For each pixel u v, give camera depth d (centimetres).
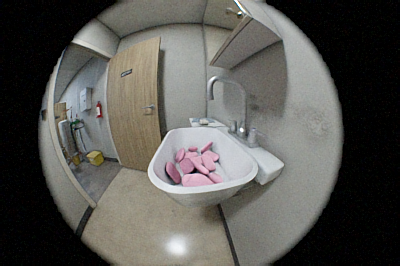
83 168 81.7
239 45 17.5
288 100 13.2
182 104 112.0
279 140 18.7
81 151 119.9
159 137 101.4
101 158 121.7
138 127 98.1
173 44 78.5
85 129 103.3
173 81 100.4
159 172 22.1
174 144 50.3
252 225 19.1
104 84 78.3
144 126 97.4
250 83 29.4
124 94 83.5
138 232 34.0
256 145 26.4
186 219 57.5
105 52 42.4
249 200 29.1
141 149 108.8
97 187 63.5
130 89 81.6
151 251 18.4
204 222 53.5
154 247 23.5
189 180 26.5
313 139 5.8
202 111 117.0
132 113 92.1
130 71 72.8
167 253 20.1
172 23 57.5
